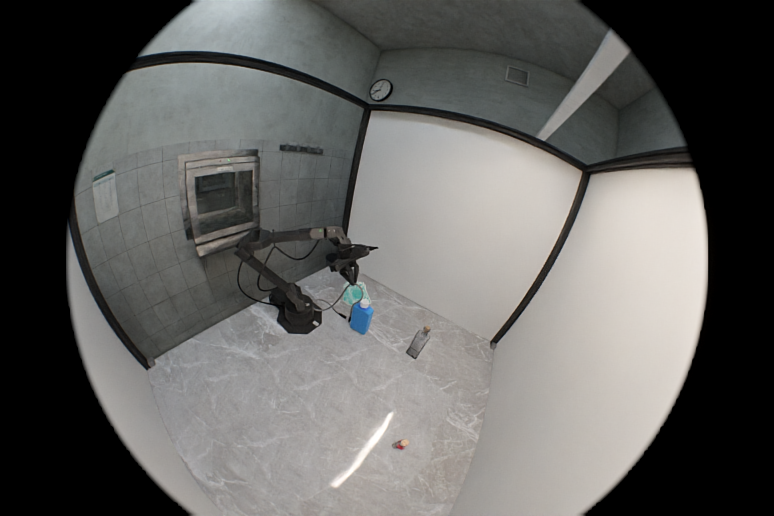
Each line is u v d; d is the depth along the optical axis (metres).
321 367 0.584
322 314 0.809
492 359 0.760
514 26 0.393
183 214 0.754
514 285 0.731
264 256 1.581
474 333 0.909
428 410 0.515
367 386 0.565
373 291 1.049
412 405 0.527
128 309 0.400
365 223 1.041
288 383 0.490
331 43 0.900
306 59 0.875
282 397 0.439
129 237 0.386
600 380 0.147
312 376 0.543
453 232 0.811
